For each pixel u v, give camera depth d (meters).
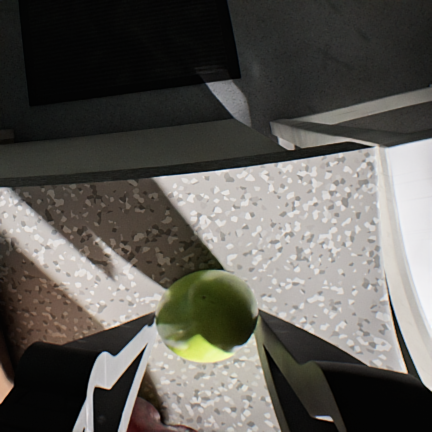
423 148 0.227
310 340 0.102
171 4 1.064
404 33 0.877
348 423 0.069
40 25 1.171
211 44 1.029
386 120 0.884
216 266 0.151
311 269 0.139
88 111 1.123
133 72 1.086
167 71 1.060
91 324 0.164
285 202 0.145
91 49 1.123
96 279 0.165
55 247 0.171
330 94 0.936
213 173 0.154
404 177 0.230
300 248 0.141
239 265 0.148
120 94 1.096
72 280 0.168
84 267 0.167
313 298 0.137
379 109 0.778
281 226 0.144
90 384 0.085
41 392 0.085
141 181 0.162
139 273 0.160
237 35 1.016
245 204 0.149
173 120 1.055
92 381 0.086
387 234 0.254
